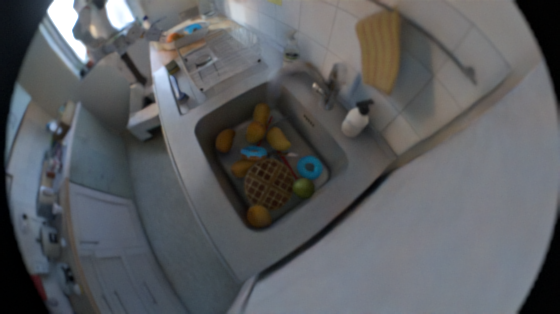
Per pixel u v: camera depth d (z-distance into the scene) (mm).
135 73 861
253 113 676
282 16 471
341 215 487
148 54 1116
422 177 236
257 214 444
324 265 239
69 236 271
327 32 382
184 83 580
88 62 557
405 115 340
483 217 58
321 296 155
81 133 658
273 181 544
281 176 552
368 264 156
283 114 696
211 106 523
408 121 340
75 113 572
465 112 186
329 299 139
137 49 970
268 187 540
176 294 938
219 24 777
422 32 154
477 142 124
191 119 504
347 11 279
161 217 1192
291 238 386
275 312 168
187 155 458
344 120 475
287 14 445
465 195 98
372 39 252
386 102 374
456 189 120
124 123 1472
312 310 135
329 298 141
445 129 254
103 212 692
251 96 584
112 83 992
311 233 391
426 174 229
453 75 169
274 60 613
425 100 264
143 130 1234
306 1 343
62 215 297
